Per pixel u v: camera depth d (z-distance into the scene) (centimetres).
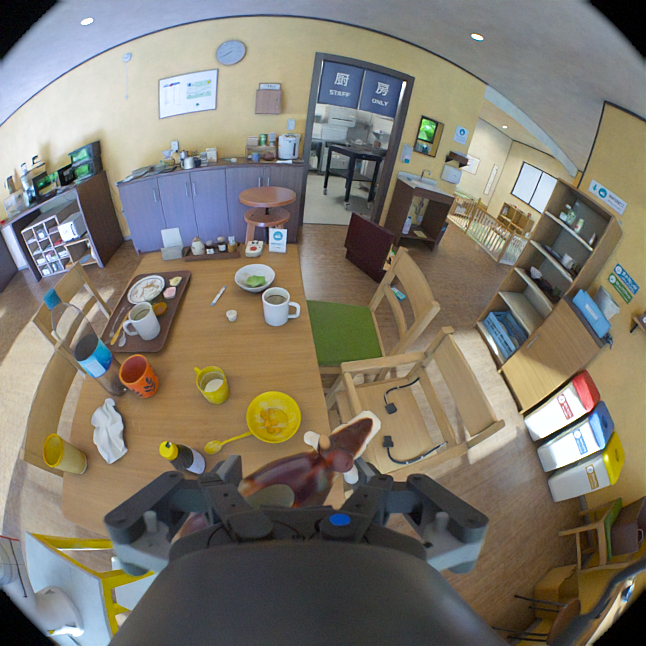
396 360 71.9
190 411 48.7
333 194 387.3
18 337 100.5
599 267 83.7
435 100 168.8
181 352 59.1
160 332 61.4
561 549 51.8
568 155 187.6
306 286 197.9
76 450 29.3
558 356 102.9
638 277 53.5
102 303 88.5
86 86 65.3
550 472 98.7
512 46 47.0
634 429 47.8
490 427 46.0
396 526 86.2
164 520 6.0
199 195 180.5
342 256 238.6
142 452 38.9
